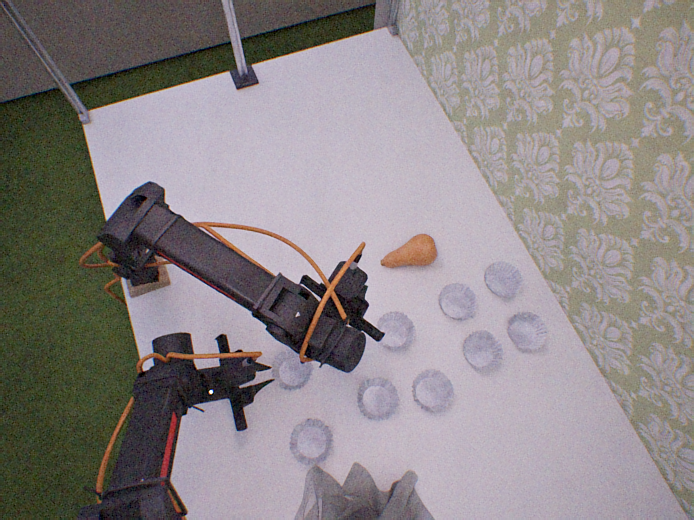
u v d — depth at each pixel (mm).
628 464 888
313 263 717
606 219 791
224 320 974
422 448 890
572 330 985
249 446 883
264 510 843
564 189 865
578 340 977
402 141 1157
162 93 1194
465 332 978
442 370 946
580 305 940
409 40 1240
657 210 688
